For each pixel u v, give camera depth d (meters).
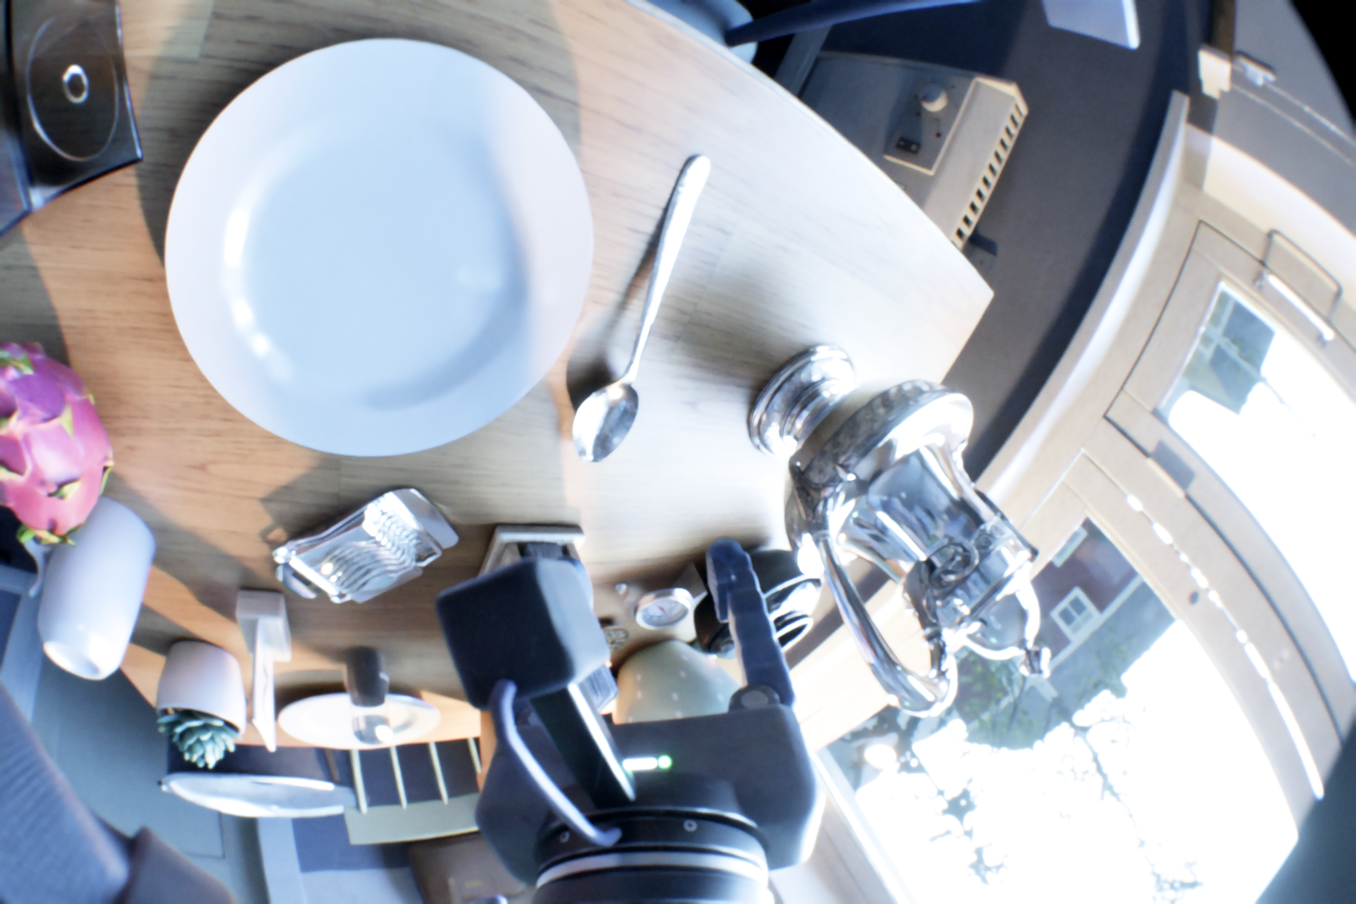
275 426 0.187
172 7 0.073
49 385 0.094
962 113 0.445
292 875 0.630
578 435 0.279
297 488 0.231
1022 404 0.470
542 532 0.323
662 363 0.281
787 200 0.241
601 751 0.088
